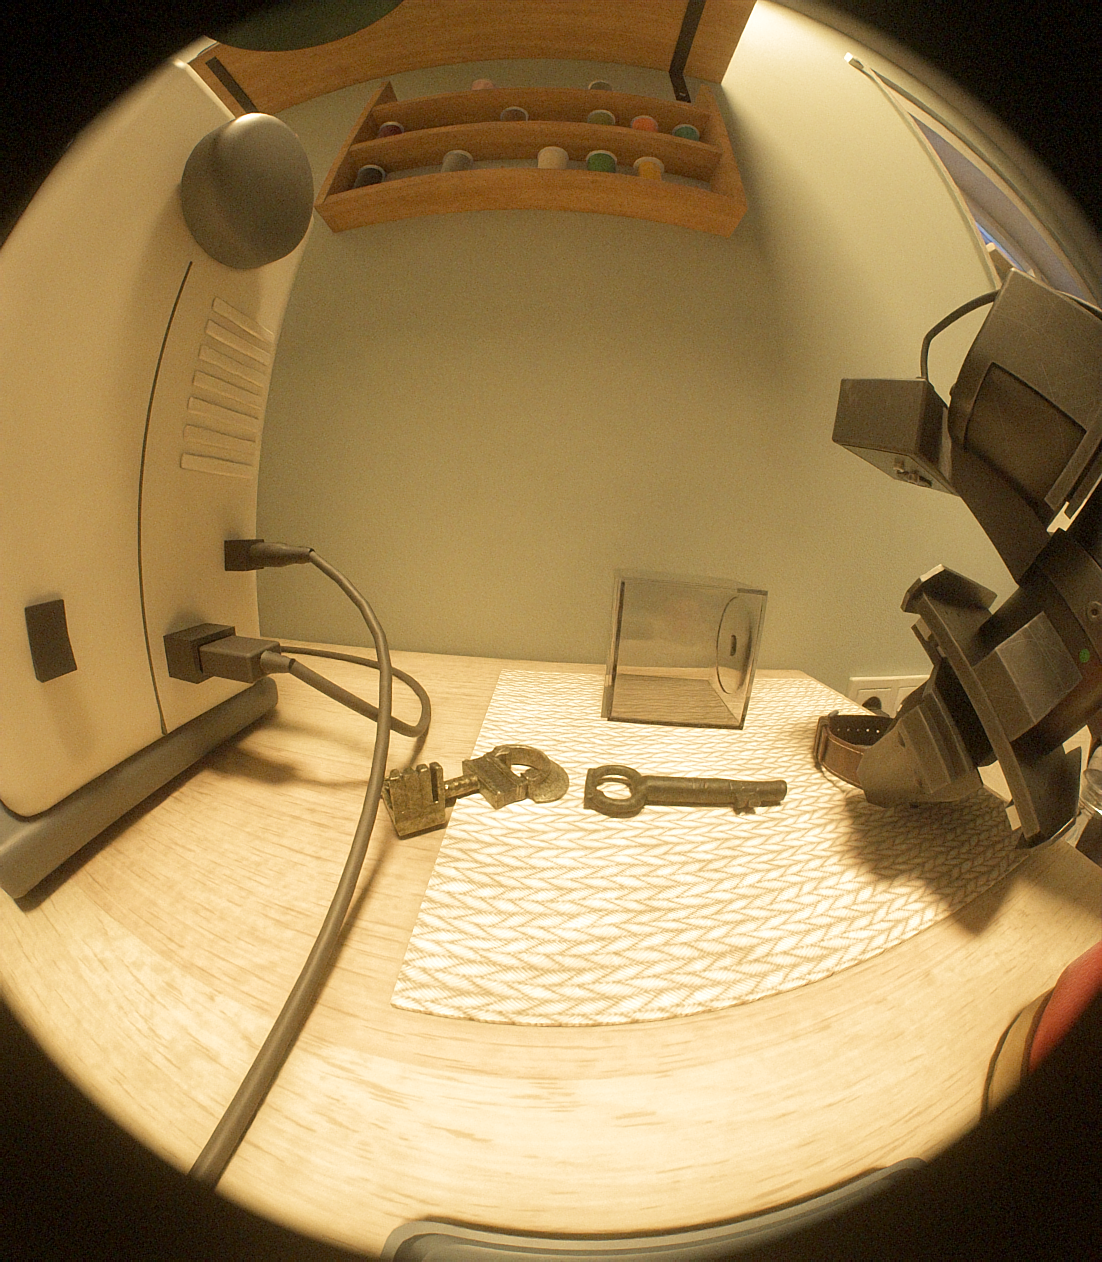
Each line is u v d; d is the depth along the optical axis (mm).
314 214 232
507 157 223
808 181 213
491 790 127
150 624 91
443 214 242
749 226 239
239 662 101
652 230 246
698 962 65
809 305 255
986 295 51
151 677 91
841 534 297
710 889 89
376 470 290
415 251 251
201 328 85
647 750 172
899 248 223
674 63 150
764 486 291
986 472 78
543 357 274
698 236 245
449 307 264
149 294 55
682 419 282
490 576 306
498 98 172
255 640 115
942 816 94
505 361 274
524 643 315
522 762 155
